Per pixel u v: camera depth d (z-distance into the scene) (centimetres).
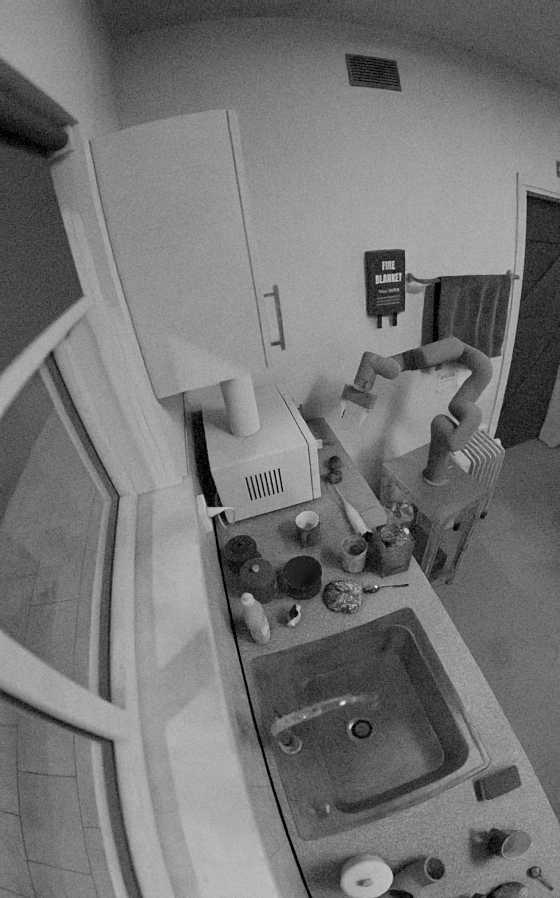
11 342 30.5
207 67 76.2
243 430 123.3
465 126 104.8
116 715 39.8
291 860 42.0
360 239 132.1
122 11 41.3
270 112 93.3
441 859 36.1
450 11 47.4
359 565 105.2
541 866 24.9
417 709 84.0
